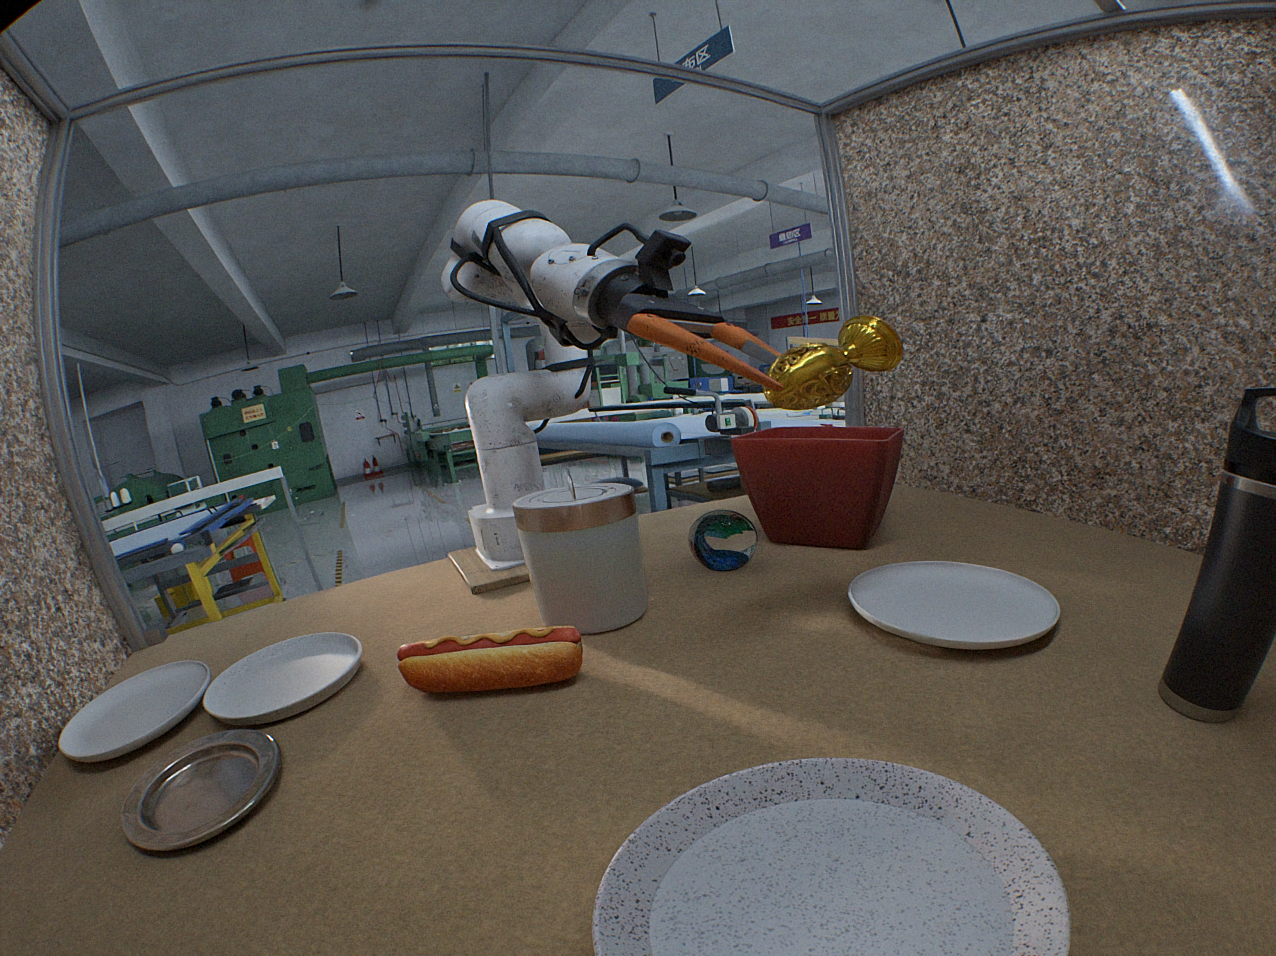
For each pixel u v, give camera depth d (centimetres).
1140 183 39.6
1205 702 27.5
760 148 365.1
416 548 392.5
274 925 19.1
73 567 42.2
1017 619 44.5
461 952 19.3
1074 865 20.6
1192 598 28.5
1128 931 16.0
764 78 230.7
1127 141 36.2
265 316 596.5
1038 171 50.6
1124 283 51.5
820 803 26.8
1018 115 45.7
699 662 44.0
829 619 49.6
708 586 59.6
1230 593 24.5
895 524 78.2
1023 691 35.5
